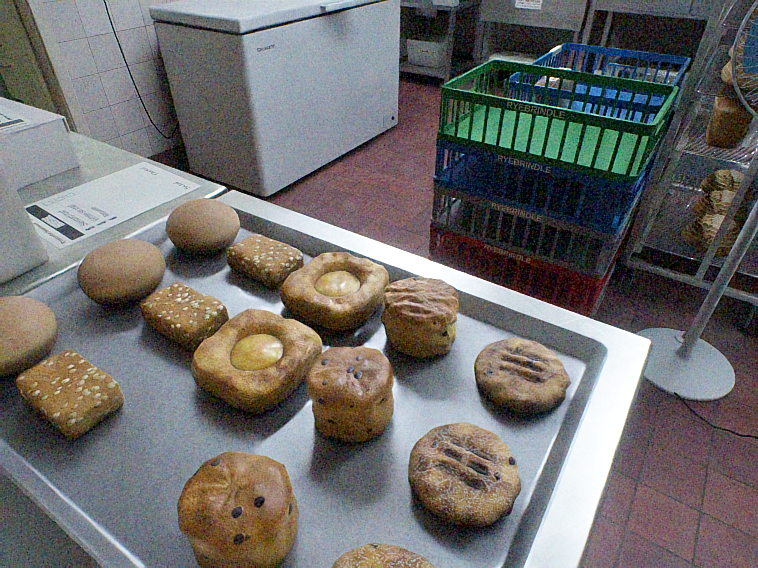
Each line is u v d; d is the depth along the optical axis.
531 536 0.311
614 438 0.389
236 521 0.283
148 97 2.554
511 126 1.644
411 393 0.422
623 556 1.182
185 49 2.295
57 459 0.372
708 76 1.723
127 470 0.365
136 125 2.551
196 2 2.360
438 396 0.419
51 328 0.445
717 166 2.894
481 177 1.698
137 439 0.386
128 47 2.384
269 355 0.426
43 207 0.682
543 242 1.664
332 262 0.528
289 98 2.429
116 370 0.443
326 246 0.577
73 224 0.646
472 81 4.307
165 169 0.782
